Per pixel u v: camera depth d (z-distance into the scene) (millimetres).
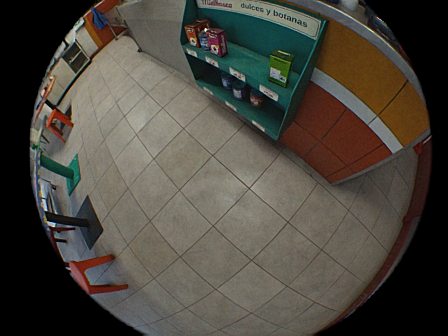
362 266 654
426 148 652
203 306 715
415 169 790
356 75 328
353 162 611
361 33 199
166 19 715
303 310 613
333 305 565
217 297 743
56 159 1349
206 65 877
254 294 732
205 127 1171
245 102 811
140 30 1162
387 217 745
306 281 718
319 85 483
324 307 581
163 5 590
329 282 676
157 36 1056
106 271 811
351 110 445
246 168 1035
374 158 470
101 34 2054
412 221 497
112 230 957
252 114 781
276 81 492
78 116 1528
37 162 437
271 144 1072
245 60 560
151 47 1380
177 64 1294
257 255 836
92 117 1436
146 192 1045
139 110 1324
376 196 832
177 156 1116
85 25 1420
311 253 791
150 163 1121
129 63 1701
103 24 1842
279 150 1052
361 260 679
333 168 780
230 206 962
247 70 538
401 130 282
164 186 1048
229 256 851
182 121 1214
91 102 1559
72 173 1158
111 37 2366
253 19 430
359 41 235
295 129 818
